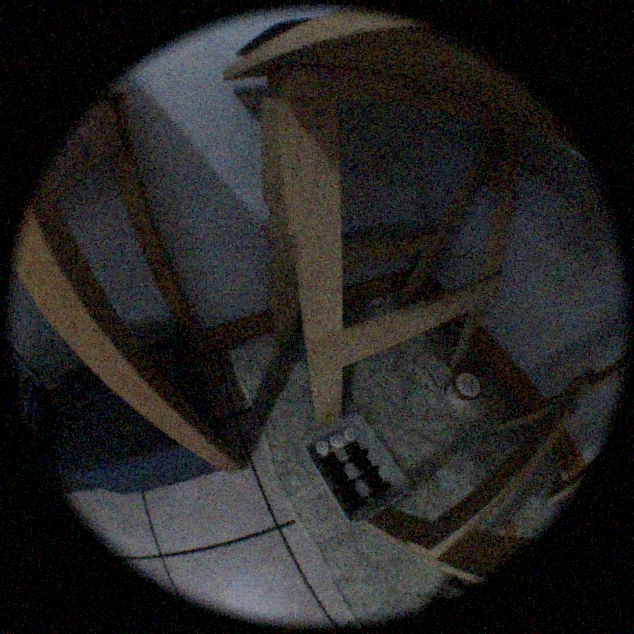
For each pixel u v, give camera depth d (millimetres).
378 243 640
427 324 530
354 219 711
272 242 457
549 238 492
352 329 451
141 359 228
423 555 241
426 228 866
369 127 524
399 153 607
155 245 456
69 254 128
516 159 412
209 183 477
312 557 439
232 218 557
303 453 614
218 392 719
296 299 648
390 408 701
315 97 232
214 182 480
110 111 226
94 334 161
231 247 608
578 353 478
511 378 708
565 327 509
